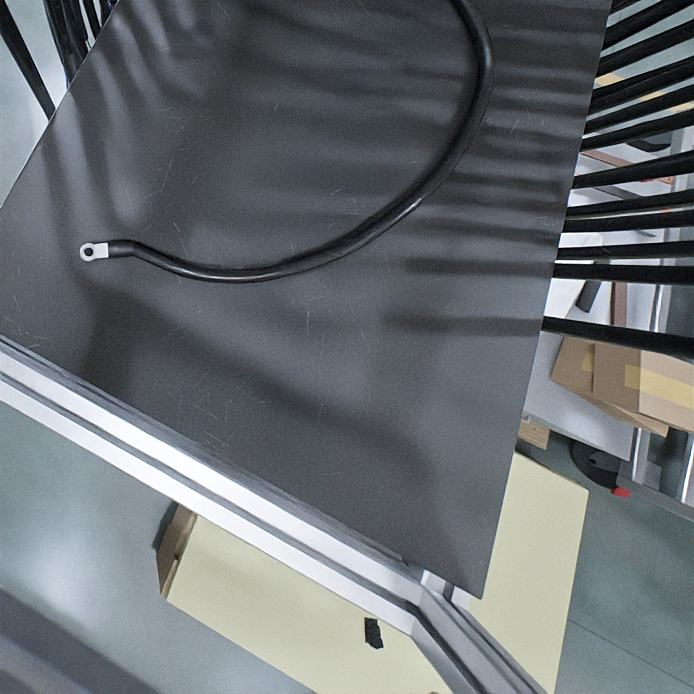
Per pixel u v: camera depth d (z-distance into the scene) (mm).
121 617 1064
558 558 965
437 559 289
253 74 389
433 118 375
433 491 300
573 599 1061
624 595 1062
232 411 315
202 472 315
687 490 929
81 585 1083
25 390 340
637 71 1445
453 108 377
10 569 1094
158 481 314
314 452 307
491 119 374
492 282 337
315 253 336
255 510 308
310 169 364
